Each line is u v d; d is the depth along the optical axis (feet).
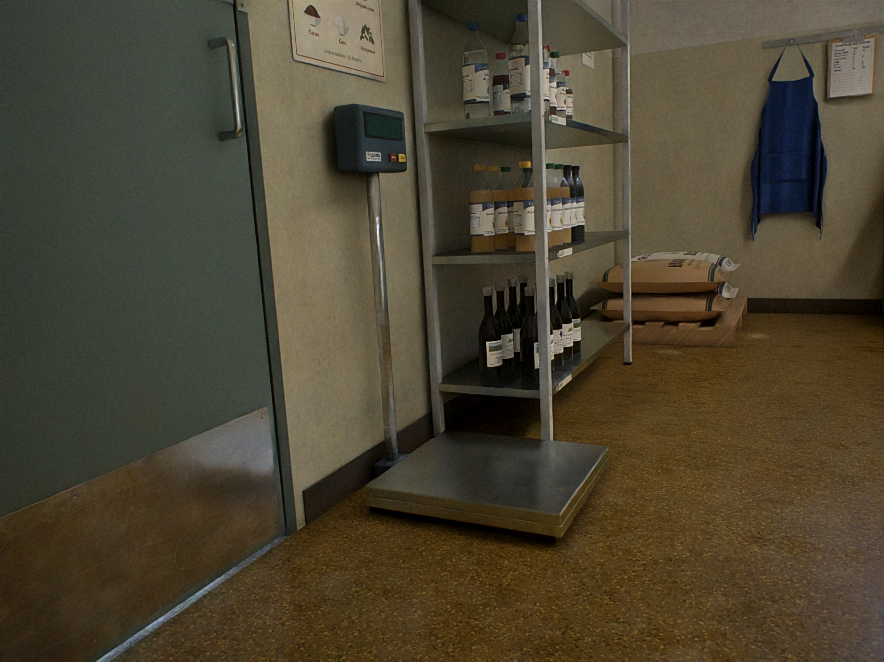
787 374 9.454
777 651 3.850
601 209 14.096
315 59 5.623
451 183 7.941
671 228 14.620
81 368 3.879
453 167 7.975
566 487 5.523
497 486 5.615
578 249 7.756
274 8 5.193
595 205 13.665
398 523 5.652
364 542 5.362
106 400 4.027
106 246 3.997
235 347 4.948
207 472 4.738
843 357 10.203
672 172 14.414
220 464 4.845
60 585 3.800
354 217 6.216
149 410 4.300
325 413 5.915
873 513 5.382
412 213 7.154
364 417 6.460
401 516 5.776
